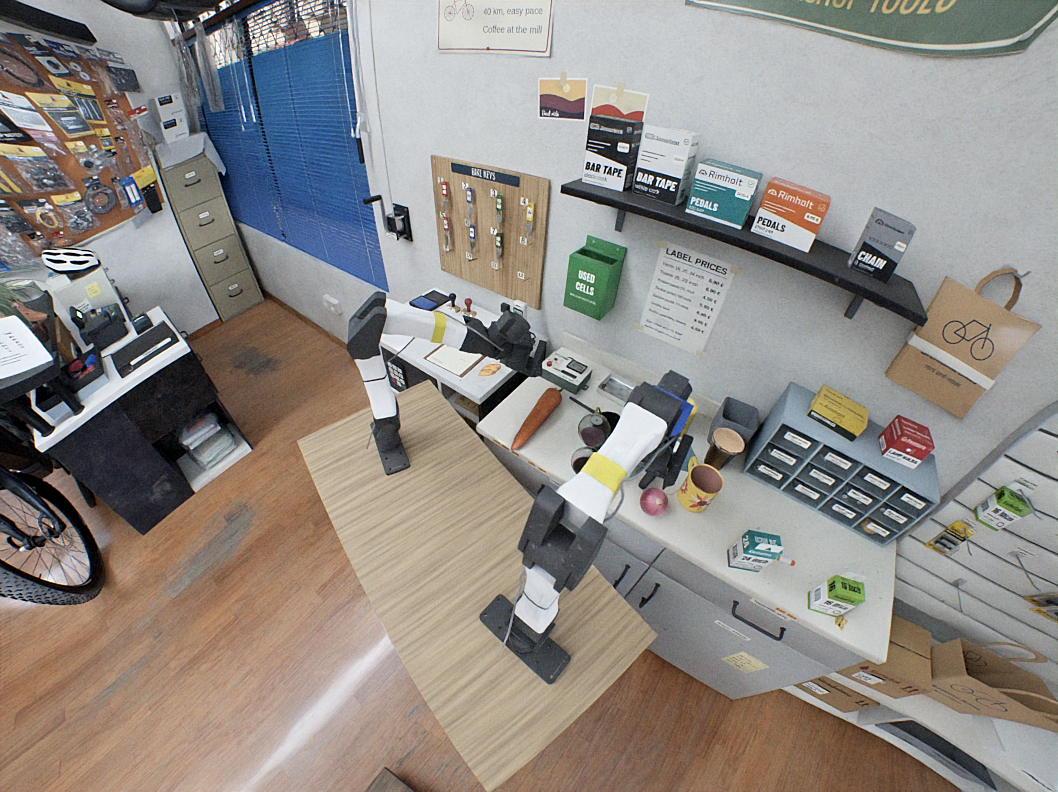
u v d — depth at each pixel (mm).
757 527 904
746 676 1067
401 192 1442
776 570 822
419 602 765
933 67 440
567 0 731
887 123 534
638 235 1006
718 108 718
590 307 1114
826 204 605
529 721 620
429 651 698
